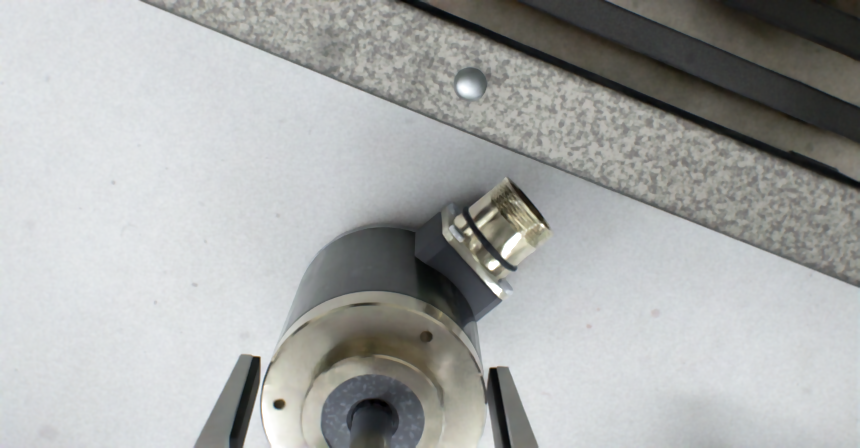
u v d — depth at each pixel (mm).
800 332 284
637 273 277
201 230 269
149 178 264
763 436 295
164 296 275
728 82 836
